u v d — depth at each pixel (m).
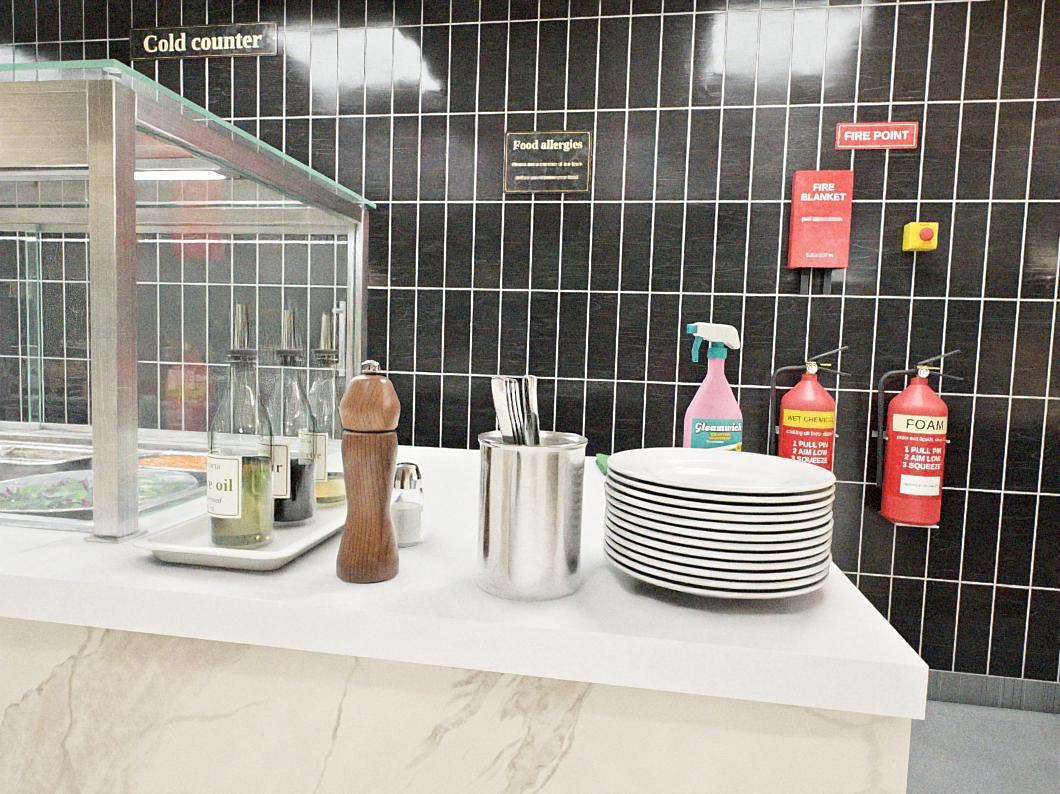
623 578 0.635
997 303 2.089
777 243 2.183
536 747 0.547
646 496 0.573
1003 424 2.108
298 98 2.414
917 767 1.833
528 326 2.333
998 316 2.091
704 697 0.522
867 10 2.096
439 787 0.563
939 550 2.163
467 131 2.323
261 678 0.584
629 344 2.280
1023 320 2.080
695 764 0.527
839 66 2.119
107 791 0.617
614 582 0.624
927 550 2.169
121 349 0.688
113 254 0.675
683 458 0.711
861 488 2.189
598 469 1.207
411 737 0.564
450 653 0.531
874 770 0.505
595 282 2.285
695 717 0.524
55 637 0.615
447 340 2.382
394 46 2.345
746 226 2.195
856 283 2.151
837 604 0.587
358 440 0.593
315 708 0.577
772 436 2.118
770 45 2.147
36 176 0.729
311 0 2.384
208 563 0.625
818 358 2.081
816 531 0.562
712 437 1.190
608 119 2.244
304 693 0.578
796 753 0.513
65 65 0.659
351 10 2.362
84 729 0.616
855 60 2.110
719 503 0.578
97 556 0.649
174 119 0.751
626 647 0.508
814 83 2.134
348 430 0.605
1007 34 2.037
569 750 0.543
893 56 2.093
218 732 0.594
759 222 2.187
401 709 0.564
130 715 0.607
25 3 2.567
